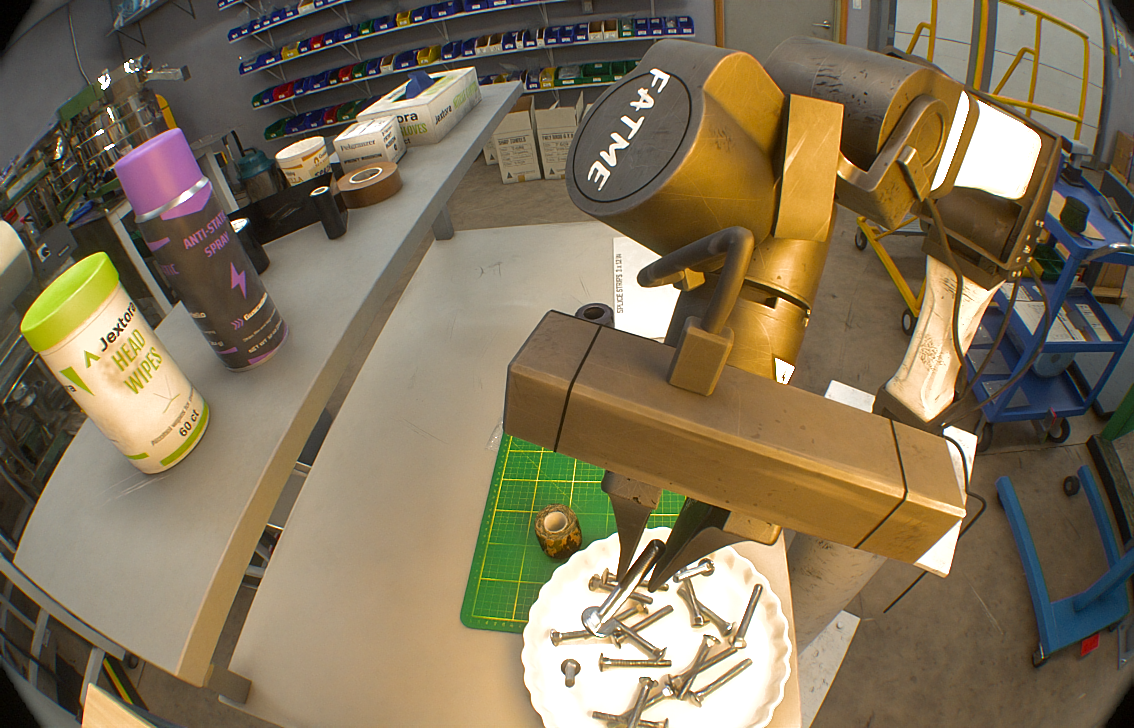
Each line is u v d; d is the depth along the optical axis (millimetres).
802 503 120
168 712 1155
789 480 117
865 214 195
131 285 1692
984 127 214
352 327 418
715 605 533
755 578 519
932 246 363
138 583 243
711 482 126
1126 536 1081
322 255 514
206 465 313
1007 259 301
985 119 211
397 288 2788
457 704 490
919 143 165
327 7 3219
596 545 573
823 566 700
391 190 599
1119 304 1889
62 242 1303
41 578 238
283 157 600
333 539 663
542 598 533
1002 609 1136
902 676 1094
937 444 124
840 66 170
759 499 124
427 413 822
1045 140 247
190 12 3335
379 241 515
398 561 631
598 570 583
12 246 929
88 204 1620
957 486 112
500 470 720
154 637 217
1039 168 258
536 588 584
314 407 363
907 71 151
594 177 160
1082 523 1229
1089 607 928
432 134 723
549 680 496
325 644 549
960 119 182
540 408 130
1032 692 904
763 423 122
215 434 335
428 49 3666
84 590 236
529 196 3425
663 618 531
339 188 587
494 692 498
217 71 3800
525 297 1021
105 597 234
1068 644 882
